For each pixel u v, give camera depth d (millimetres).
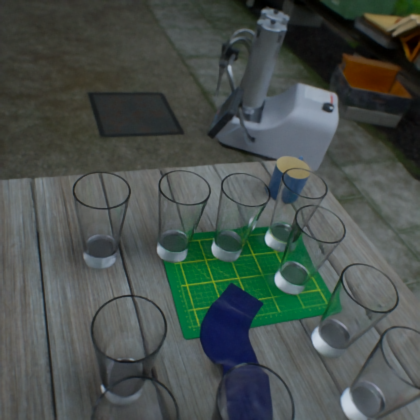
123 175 904
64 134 2254
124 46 3252
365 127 3068
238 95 2017
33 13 3361
